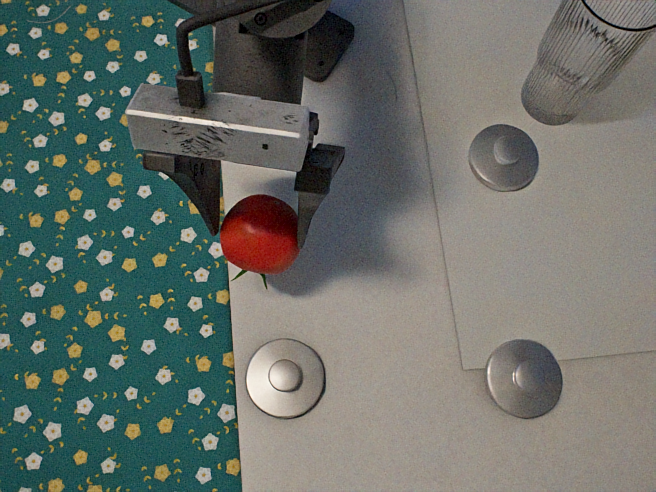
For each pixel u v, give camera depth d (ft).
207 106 1.117
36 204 1.970
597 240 2.016
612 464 1.833
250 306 1.914
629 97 2.167
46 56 2.115
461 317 1.925
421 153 2.082
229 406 1.826
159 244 1.952
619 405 1.881
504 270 1.973
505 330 1.920
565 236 2.014
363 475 1.793
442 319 1.929
